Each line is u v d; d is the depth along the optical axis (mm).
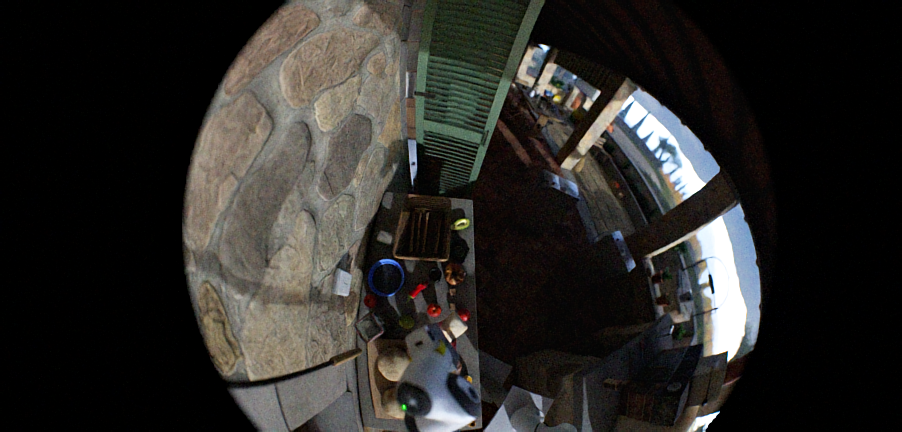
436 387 204
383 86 565
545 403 650
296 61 101
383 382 477
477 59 734
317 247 360
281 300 196
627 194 3471
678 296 1497
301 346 221
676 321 1585
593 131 2441
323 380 255
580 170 3579
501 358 1398
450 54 713
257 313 115
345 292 480
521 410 601
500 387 963
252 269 124
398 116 912
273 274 183
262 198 151
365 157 612
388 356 503
